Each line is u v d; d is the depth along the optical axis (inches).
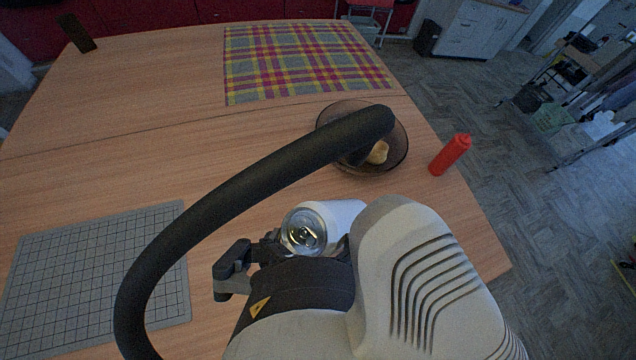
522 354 2.31
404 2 90.32
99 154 21.13
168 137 23.71
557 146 73.98
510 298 50.25
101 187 19.38
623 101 58.46
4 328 12.18
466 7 82.46
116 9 59.84
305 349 2.02
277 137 25.99
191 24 73.88
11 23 49.88
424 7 98.02
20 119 21.51
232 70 31.30
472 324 2.08
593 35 163.31
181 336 14.84
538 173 76.79
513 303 49.66
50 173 18.99
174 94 27.29
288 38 38.31
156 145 22.93
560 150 75.60
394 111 31.70
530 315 48.55
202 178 21.90
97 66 28.28
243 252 6.28
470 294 2.02
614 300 53.88
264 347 2.12
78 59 28.59
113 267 16.09
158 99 26.45
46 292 14.00
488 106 93.86
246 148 24.58
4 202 16.60
